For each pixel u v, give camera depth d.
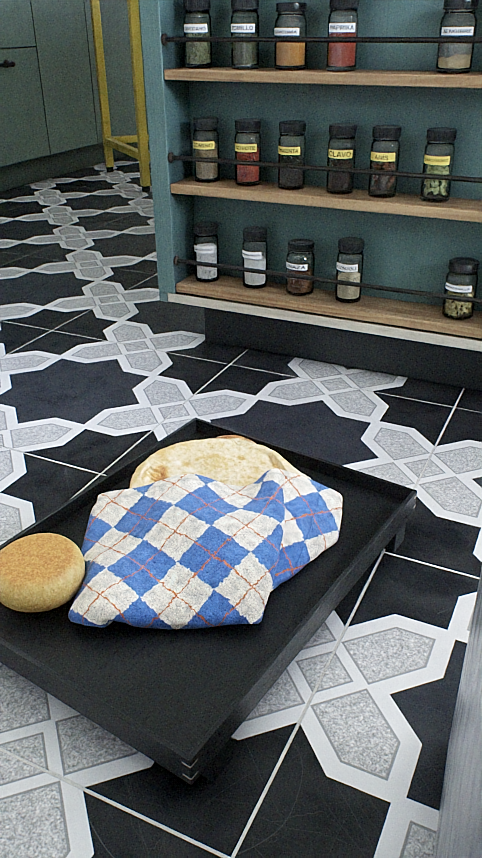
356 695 0.702
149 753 0.609
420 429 1.147
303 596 0.766
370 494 0.926
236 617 0.713
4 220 2.351
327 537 0.819
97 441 1.126
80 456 1.088
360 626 0.781
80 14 2.824
